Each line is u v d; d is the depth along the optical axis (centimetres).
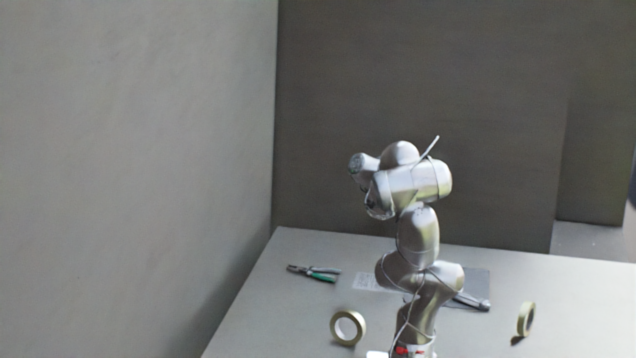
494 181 436.9
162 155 311.4
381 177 280.2
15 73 215.8
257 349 329.7
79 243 257.8
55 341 250.0
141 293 306.4
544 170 431.2
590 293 382.3
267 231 459.2
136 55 281.7
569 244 630.3
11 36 212.4
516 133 429.0
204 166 354.9
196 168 346.2
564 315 363.7
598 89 636.5
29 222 229.5
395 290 302.7
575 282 391.1
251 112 409.2
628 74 630.3
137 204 295.0
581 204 660.0
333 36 432.3
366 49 431.1
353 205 452.8
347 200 452.7
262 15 409.7
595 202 657.8
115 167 275.6
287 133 449.1
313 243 415.1
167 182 318.6
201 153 349.9
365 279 384.4
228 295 405.1
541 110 424.1
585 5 623.3
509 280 389.9
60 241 246.6
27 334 234.6
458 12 419.0
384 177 279.9
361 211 452.9
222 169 377.3
